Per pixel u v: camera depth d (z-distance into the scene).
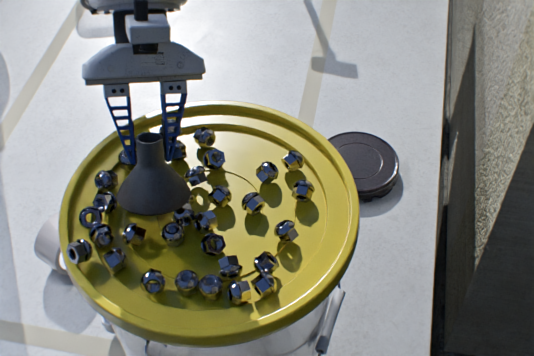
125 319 0.667
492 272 1.407
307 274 0.705
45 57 1.515
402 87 1.431
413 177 1.277
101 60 0.662
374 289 1.128
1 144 1.351
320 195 0.778
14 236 1.210
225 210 0.766
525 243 1.319
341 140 1.302
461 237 1.643
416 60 1.483
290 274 0.712
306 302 0.675
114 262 0.701
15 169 1.310
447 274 1.787
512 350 1.619
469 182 1.634
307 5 1.614
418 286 1.129
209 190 0.785
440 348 1.680
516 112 1.225
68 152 1.334
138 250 0.733
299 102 1.409
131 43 0.613
